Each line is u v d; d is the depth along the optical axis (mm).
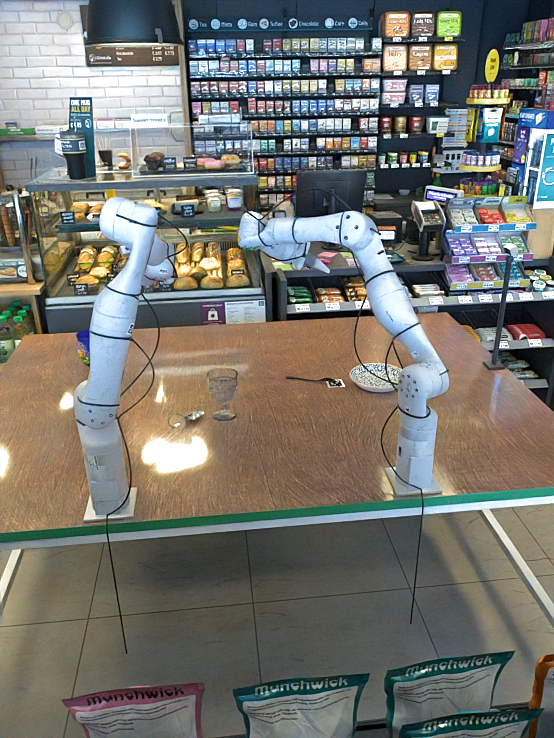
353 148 4789
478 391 2088
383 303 1516
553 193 2905
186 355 2399
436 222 2900
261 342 2506
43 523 1499
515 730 537
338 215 1560
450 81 5015
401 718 590
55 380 2216
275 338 2542
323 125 4695
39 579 2435
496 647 2113
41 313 2825
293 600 2317
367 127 4735
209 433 1868
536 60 4277
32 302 2769
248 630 2194
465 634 2164
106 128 4994
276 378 2203
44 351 2457
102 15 2691
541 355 3146
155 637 2173
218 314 2886
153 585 2397
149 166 2788
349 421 1920
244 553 2550
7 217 2767
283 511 1537
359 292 2950
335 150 4771
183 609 2286
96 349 1341
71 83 4844
